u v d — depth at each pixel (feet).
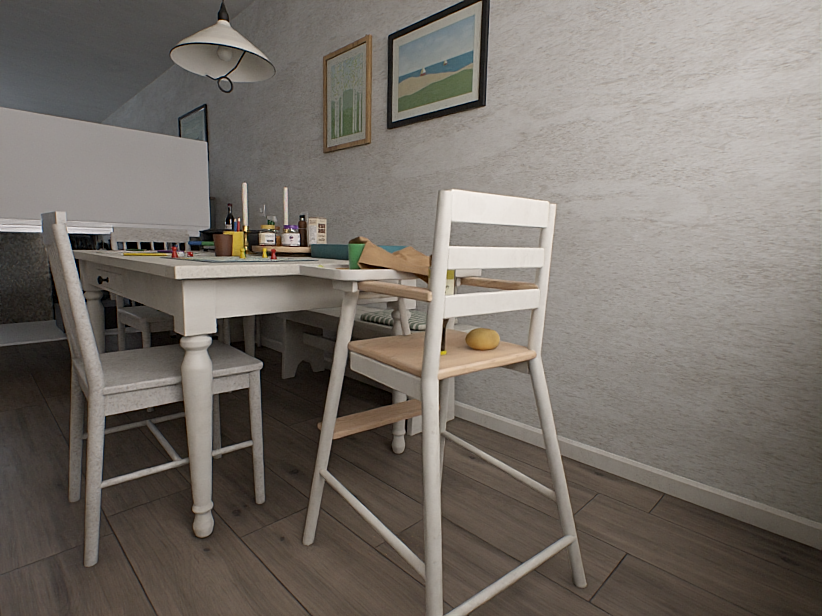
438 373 2.893
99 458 3.659
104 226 8.793
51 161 8.116
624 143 5.090
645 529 4.359
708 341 4.657
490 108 6.306
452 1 6.629
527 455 5.850
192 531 4.177
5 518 4.307
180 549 3.931
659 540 4.199
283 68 10.038
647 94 4.886
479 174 6.522
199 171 9.885
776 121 4.143
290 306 4.432
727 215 4.461
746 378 4.452
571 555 3.592
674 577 3.728
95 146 8.542
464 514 4.536
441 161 7.009
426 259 4.094
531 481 3.856
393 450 5.833
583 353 5.618
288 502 4.676
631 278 5.147
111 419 6.707
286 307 4.402
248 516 4.423
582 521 4.464
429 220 7.280
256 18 10.716
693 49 4.557
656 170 4.880
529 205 3.178
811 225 4.028
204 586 3.518
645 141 4.935
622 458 5.350
